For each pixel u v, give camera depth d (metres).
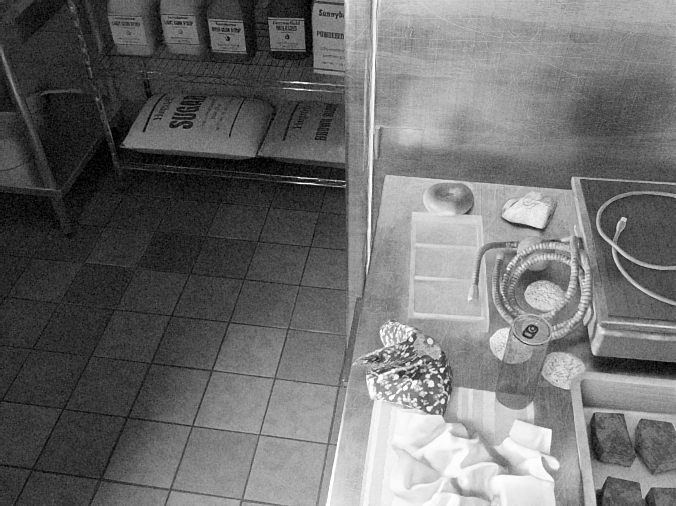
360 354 1.143
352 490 0.971
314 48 2.398
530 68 1.342
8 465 2.003
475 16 1.289
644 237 1.169
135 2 2.437
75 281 2.533
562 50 1.308
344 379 1.220
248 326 2.367
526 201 1.355
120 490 1.942
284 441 2.045
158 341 2.325
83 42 2.440
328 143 2.671
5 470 1.989
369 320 1.196
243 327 2.364
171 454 2.020
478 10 1.280
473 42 1.324
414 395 1.035
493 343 1.145
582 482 0.908
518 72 1.352
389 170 1.561
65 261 2.612
